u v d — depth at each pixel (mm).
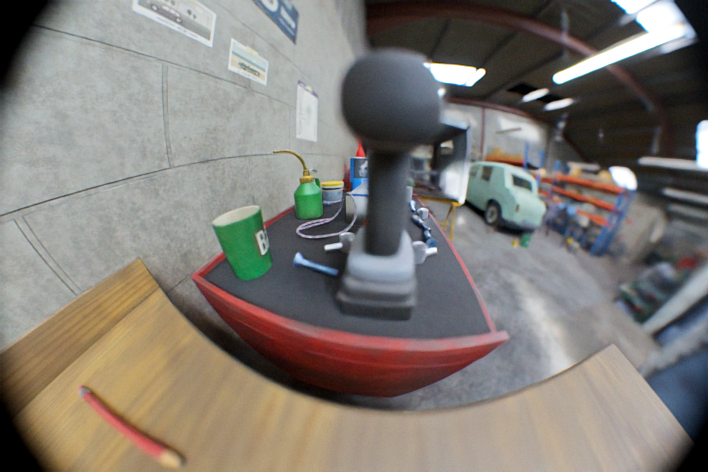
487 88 2796
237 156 279
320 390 557
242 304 136
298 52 289
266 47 171
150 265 103
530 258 1588
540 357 424
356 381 222
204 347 69
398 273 127
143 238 92
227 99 176
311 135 629
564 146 2900
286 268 219
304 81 416
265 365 391
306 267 212
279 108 361
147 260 98
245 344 324
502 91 2600
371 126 62
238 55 125
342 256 252
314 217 399
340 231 334
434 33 1150
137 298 64
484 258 1685
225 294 143
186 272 180
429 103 50
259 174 381
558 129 2604
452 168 2205
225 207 281
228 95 172
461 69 2235
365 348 112
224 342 249
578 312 516
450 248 276
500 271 1413
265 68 218
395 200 106
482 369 551
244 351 312
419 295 177
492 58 1242
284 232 329
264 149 370
